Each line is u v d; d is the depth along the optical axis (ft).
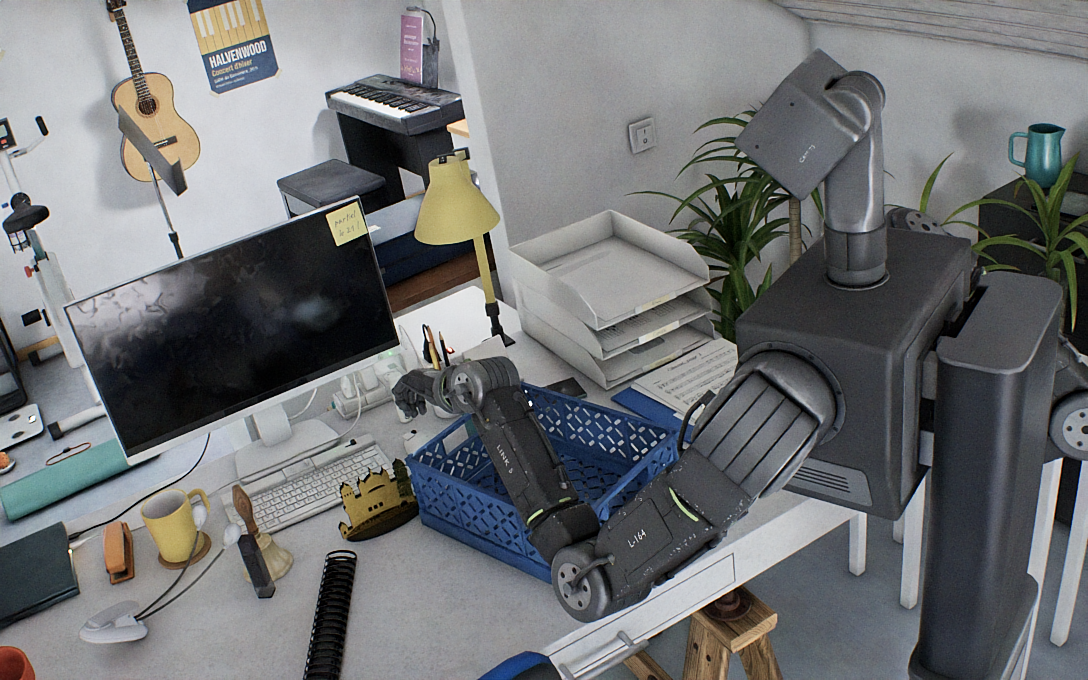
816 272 3.394
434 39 14.126
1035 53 7.301
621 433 4.959
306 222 5.448
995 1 6.315
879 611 7.535
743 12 8.939
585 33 8.122
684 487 3.082
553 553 3.812
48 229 14.467
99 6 13.752
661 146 8.959
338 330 5.747
